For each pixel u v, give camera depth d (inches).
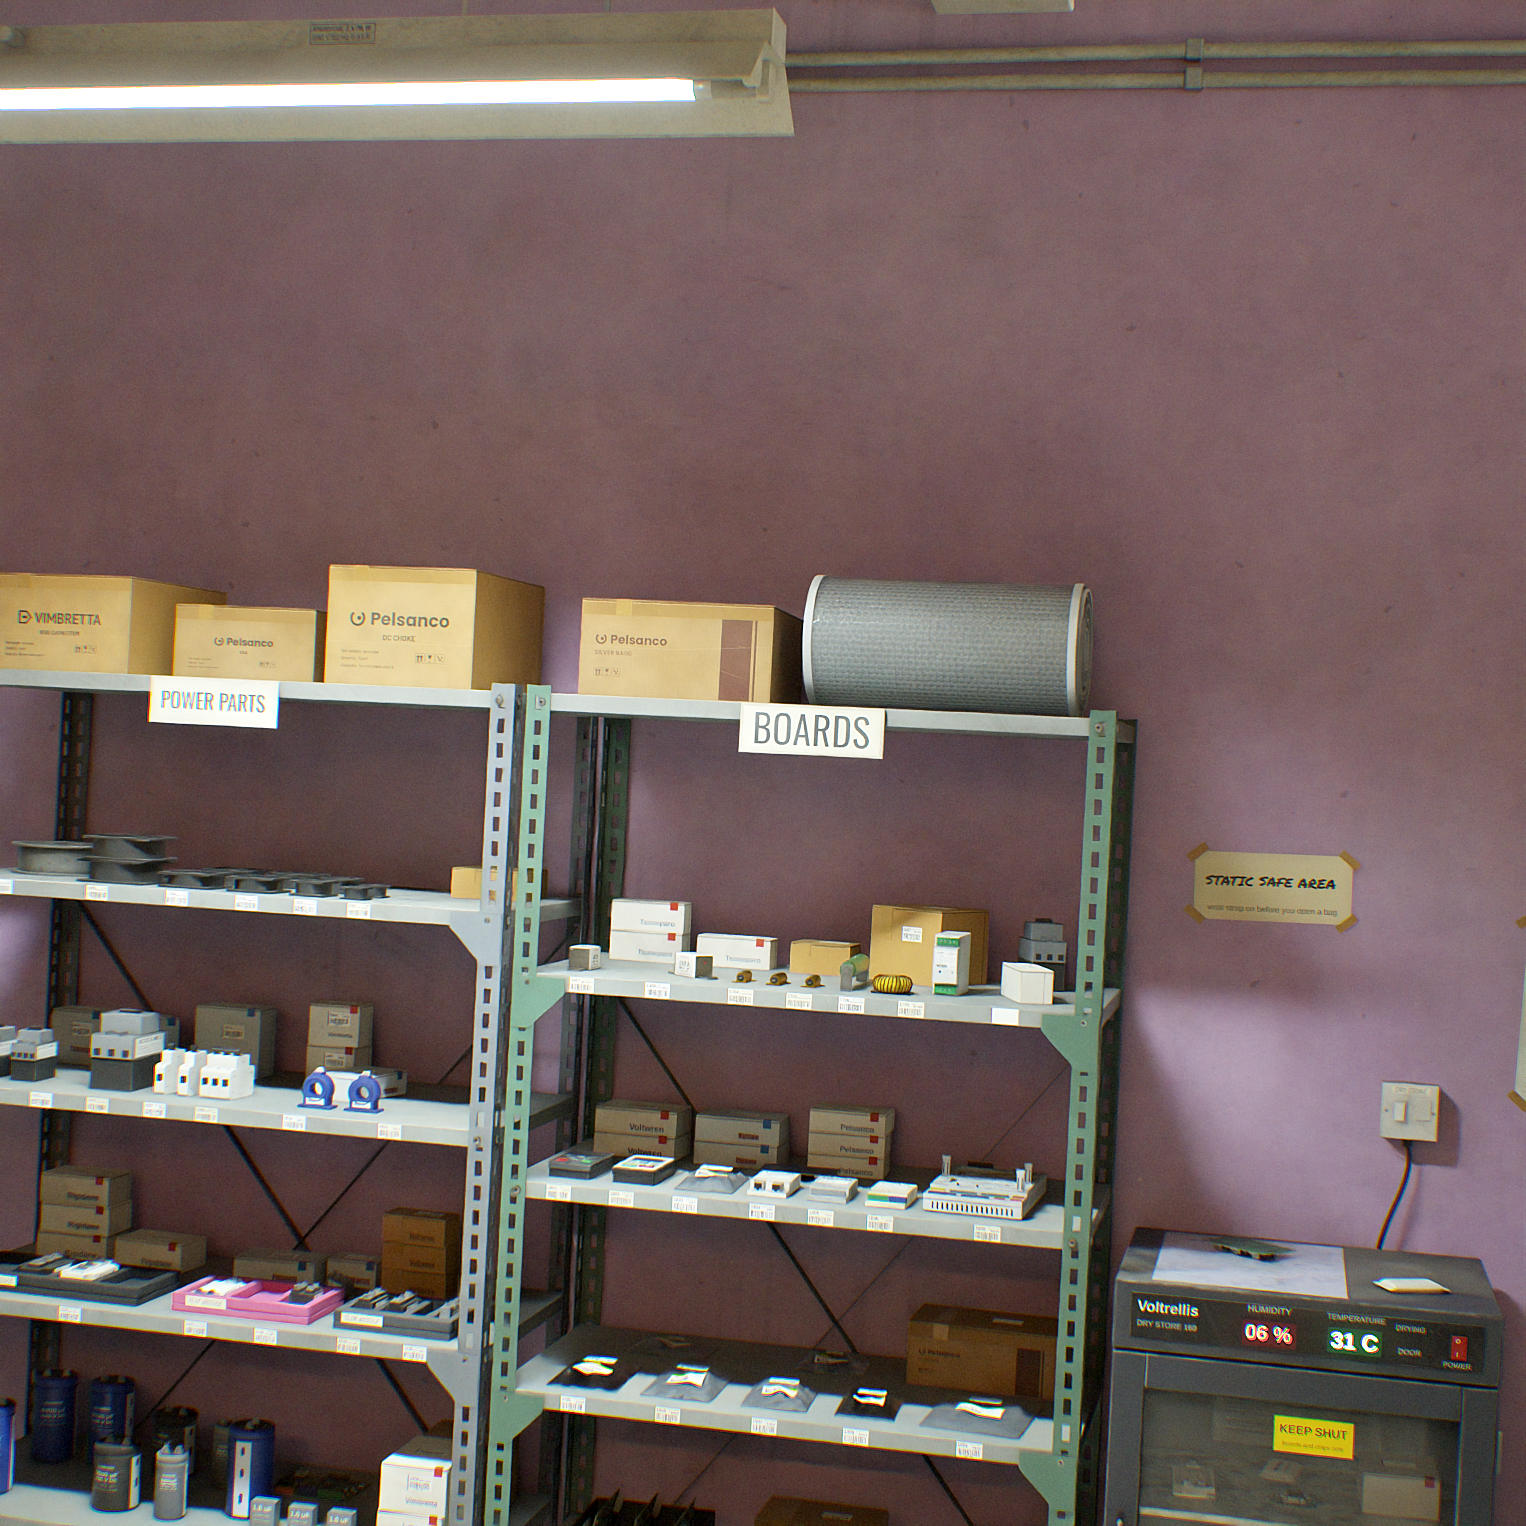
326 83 107.95
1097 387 153.24
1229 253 151.44
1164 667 152.07
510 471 162.17
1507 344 147.55
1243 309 151.21
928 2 156.01
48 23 170.43
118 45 114.06
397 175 164.27
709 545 158.95
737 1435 157.83
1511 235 147.57
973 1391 147.14
